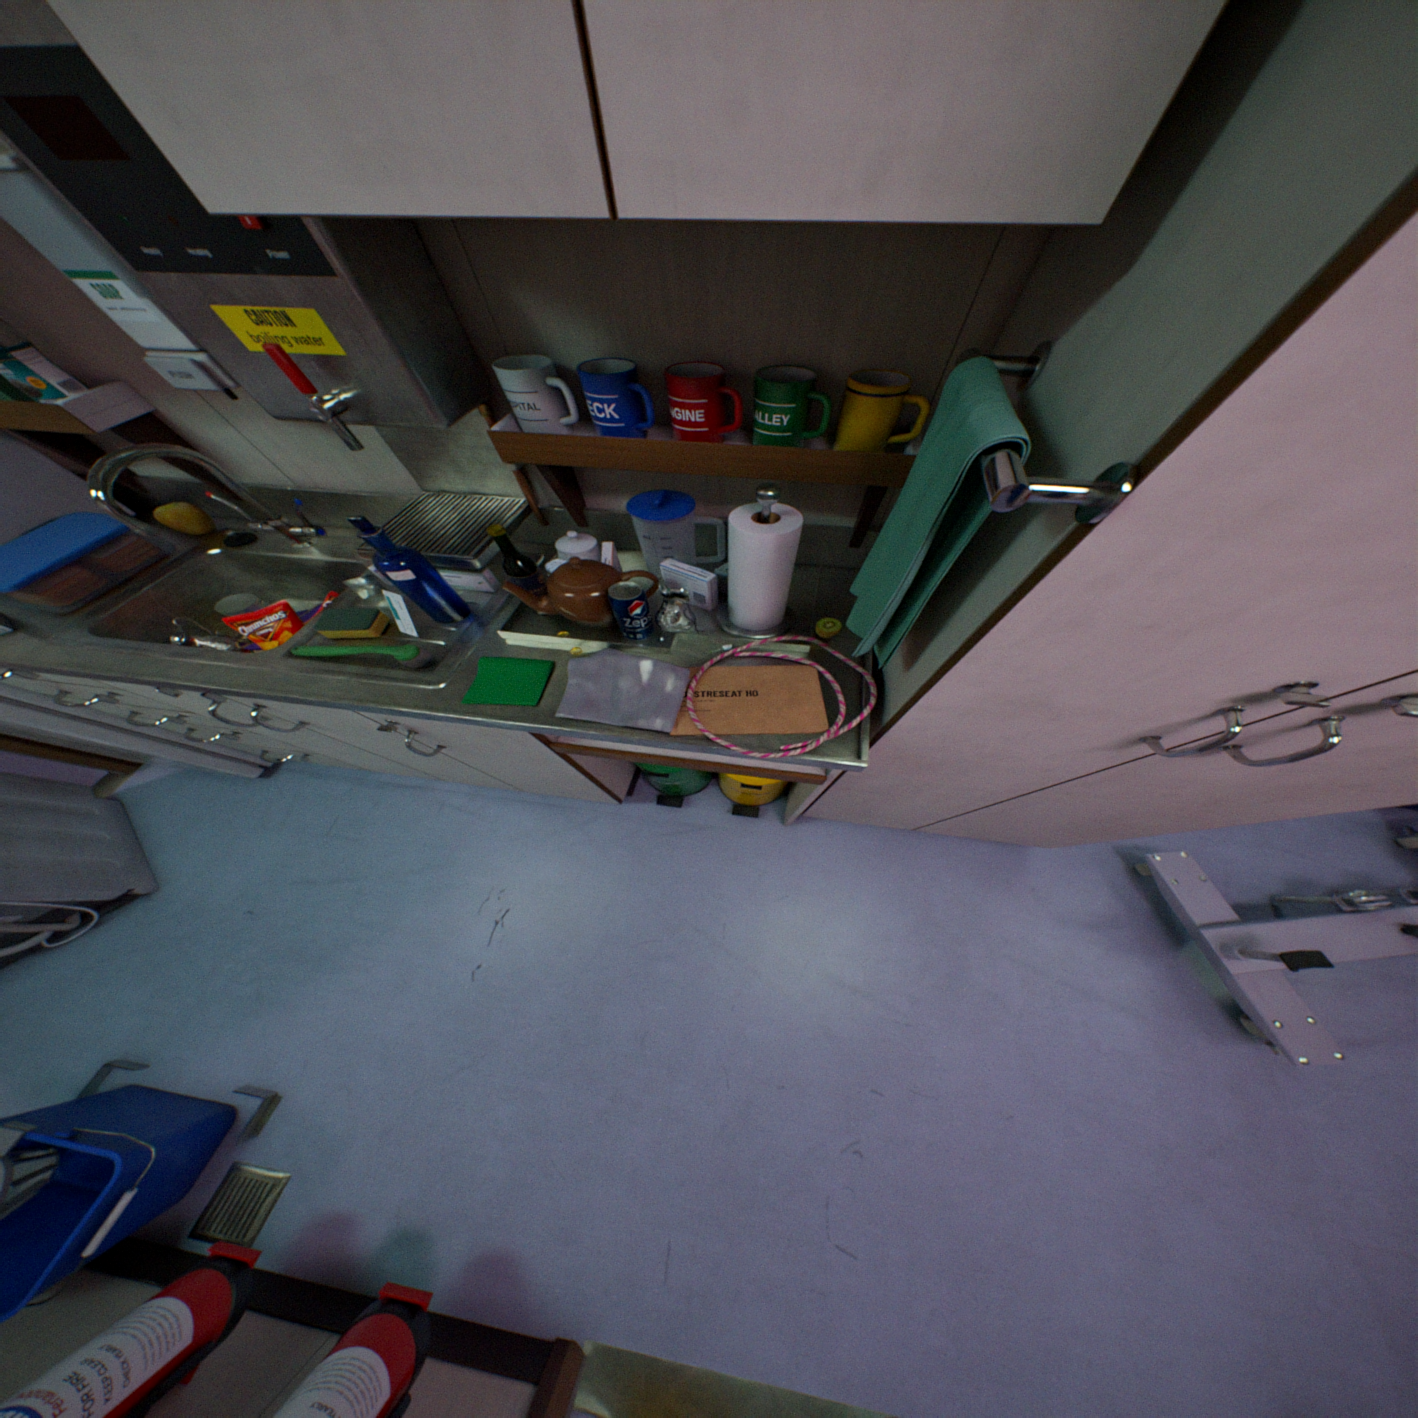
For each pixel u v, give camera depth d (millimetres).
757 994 1149
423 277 501
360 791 1501
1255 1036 1092
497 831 1414
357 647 695
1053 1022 1111
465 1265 882
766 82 226
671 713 632
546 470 688
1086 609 340
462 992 1156
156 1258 870
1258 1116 1005
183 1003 1145
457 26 223
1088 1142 982
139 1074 1060
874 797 1003
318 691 680
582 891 1304
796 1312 845
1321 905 1270
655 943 1221
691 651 726
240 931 1245
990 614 383
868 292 483
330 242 409
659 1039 1095
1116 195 244
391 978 1175
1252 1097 1025
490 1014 1127
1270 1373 801
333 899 1294
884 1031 1102
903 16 204
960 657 427
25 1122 863
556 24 219
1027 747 609
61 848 1206
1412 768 510
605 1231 907
